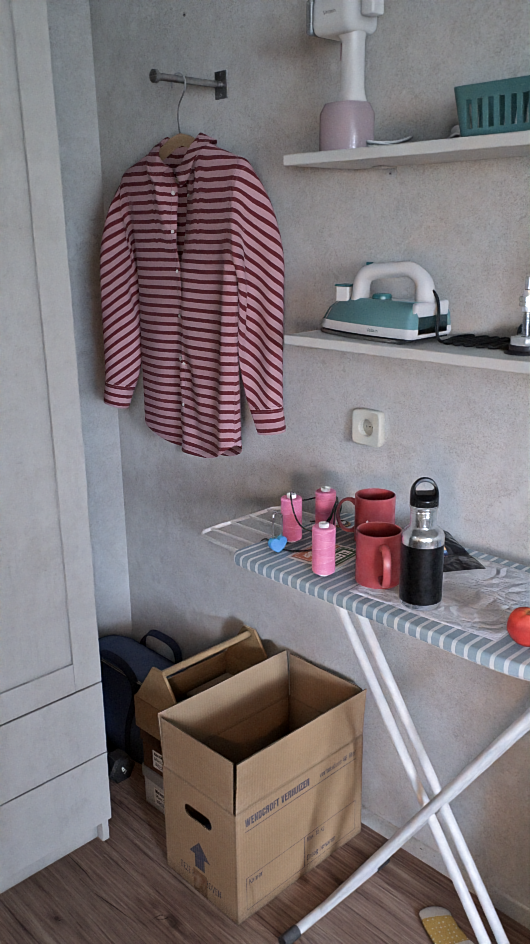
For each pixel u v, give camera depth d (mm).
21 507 1742
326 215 1831
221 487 2298
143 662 2492
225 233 1823
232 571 2342
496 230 1549
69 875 2000
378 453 1866
